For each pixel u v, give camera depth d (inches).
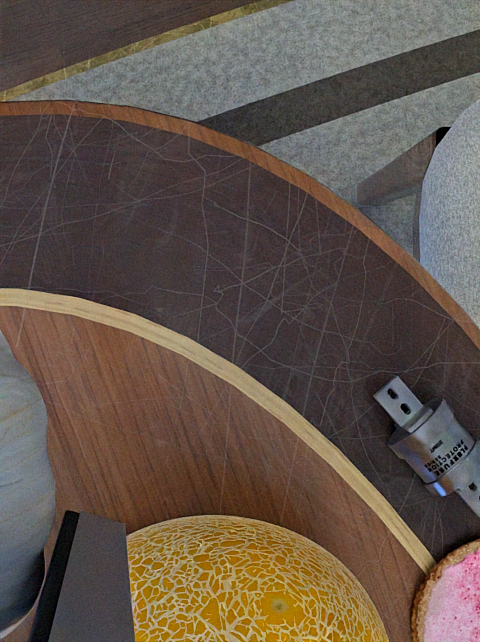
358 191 45.40
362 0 47.09
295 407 16.97
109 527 5.55
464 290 28.40
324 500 16.99
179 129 16.91
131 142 16.82
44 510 5.10
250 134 46.65
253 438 16.92
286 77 46.80
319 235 17.03
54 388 16.70
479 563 16.78
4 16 45.90
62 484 16.69
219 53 46.59
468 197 28.42
